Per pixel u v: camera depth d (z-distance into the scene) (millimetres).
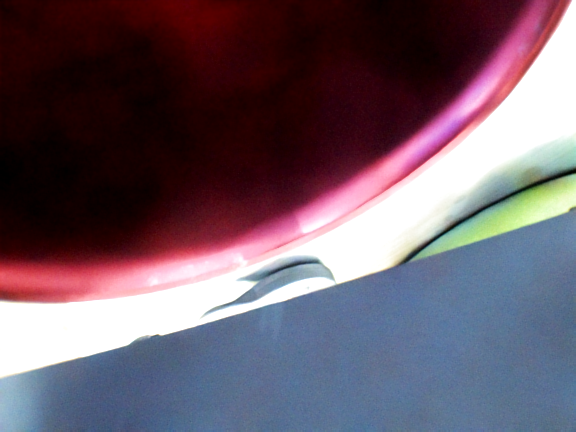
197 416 61
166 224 102
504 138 274
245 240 103
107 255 97
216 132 110
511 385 50
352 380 58
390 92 102
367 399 55
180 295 279
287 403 58
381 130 102
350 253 304
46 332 210
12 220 91
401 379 55
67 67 113
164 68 117
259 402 59
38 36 115
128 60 117
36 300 90
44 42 114
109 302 264
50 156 102
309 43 111
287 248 104
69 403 70
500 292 60
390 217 291
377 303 65
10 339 198
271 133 109
